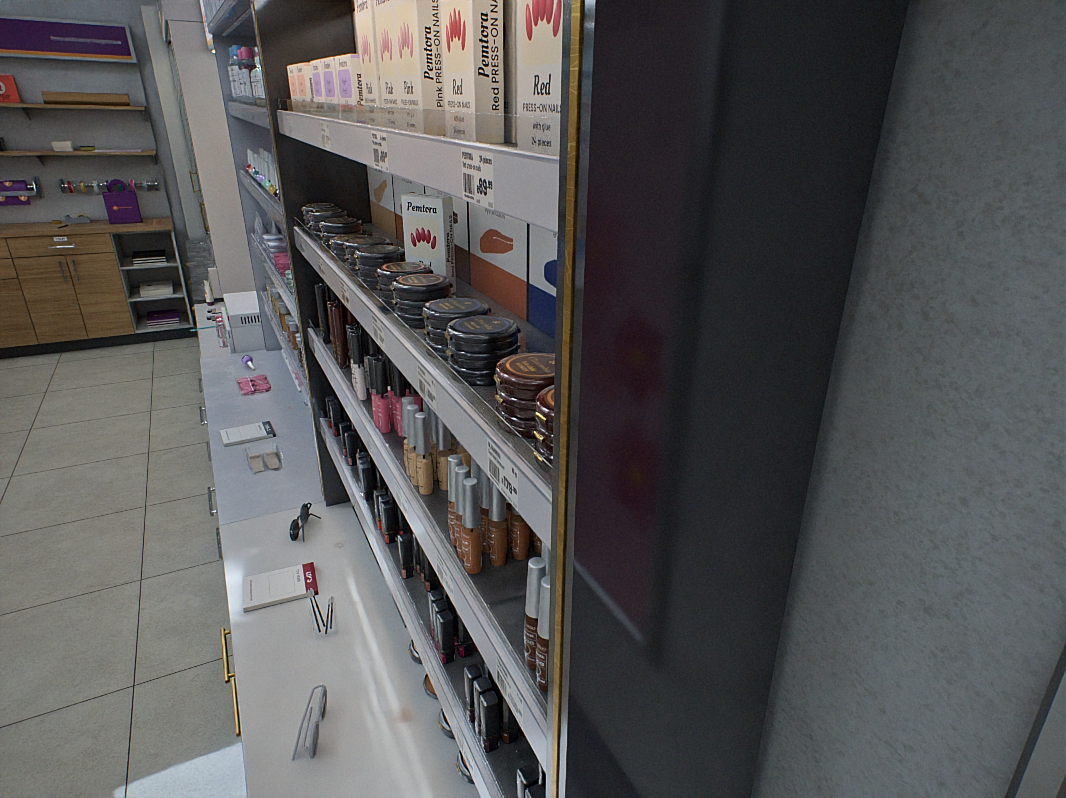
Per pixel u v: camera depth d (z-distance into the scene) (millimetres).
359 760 1053
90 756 2069
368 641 1278
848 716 531
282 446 1984
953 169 388
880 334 446
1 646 2474
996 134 366
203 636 2509
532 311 821
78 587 2759
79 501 3332
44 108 4933
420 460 866
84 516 3215
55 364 4987
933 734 466
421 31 582
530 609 588
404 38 611
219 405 2243
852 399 475
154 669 2369
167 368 4938
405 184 1207
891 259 431
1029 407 374
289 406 2240
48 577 2816
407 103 637
